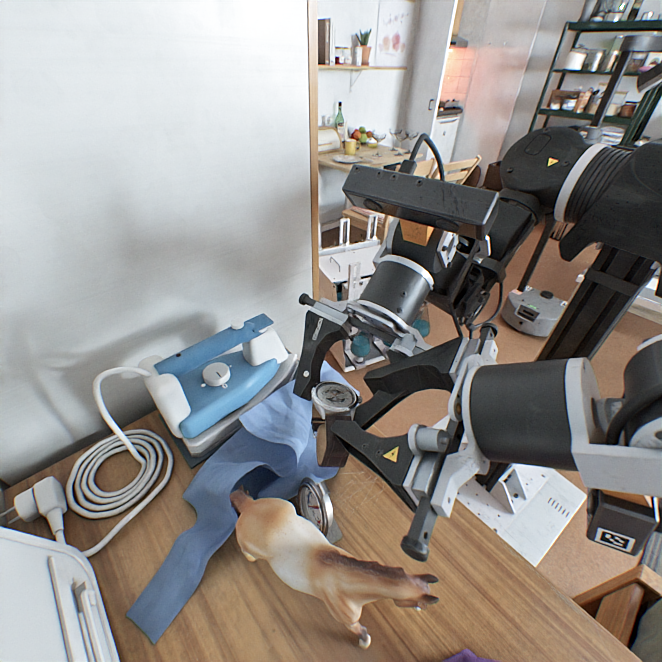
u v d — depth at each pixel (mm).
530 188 456
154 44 334
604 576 1072
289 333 704
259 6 378
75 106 318
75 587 319
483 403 174
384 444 203
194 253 474
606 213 403
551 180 441
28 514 388
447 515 162
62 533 379
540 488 825
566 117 2926
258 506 311
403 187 259
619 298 444
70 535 394
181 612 341
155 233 425
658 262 380
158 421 521
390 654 319
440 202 245
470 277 512
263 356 513
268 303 620
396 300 290
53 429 462
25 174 318
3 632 229
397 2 2558
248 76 407
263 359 516
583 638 330
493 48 3349
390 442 202
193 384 482
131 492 429
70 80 307
